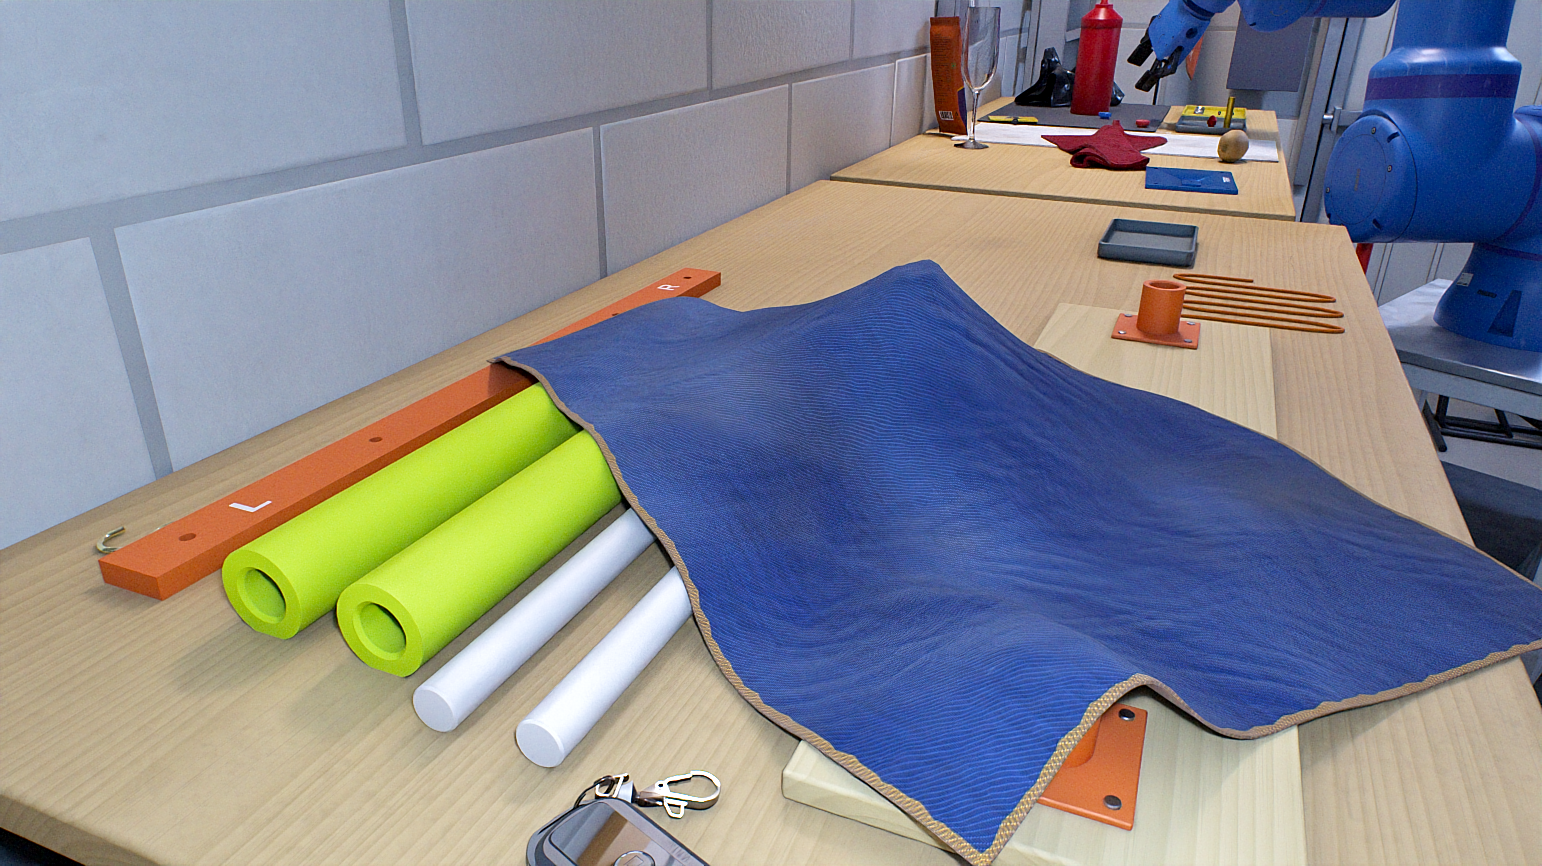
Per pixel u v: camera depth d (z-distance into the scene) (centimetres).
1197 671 39.2
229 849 32.3
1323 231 115.9
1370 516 53.0
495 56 75.2
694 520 47.4
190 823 33.3
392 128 67.2
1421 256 289.2
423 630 39.0
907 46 169.4
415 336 72.4
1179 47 186.9
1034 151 167.7
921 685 35.3
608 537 46.6
